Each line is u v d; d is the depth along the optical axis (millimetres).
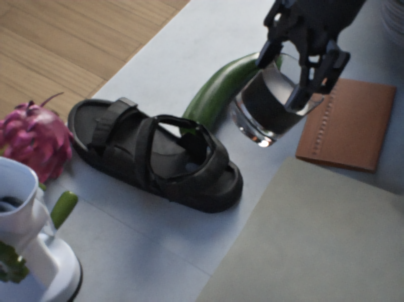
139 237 1370
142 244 1362
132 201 1409
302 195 1340
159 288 1316
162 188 1336
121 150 1406
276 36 1214
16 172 1197
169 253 1348
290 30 1193
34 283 1302
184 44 1589
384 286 1240
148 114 1506
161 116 1389
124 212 1399
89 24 2723
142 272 1334
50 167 1395
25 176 1191
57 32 2719
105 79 2588
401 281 1241
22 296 1294
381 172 1388
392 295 1231
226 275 1277
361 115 1441
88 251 1366
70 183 1443
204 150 1377
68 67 2631
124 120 1426
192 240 1356
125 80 1556
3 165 1201
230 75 1479
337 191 1337
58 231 1393
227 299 1255
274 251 1291
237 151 1442
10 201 1262
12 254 1182
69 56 2656
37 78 2620
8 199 1260
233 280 1271
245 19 1607
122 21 2715
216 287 1268
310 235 1299
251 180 1407
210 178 1343
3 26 2760
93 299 1318
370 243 1280
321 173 1359
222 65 1551
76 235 1385
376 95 1460
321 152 1408
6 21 2771
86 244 1373
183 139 1394
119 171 1412
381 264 1259
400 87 1480
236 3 1632
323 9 1123
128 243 1366
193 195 1338
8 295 1299
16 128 1377
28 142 1368
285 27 1191
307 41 1155
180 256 1343
